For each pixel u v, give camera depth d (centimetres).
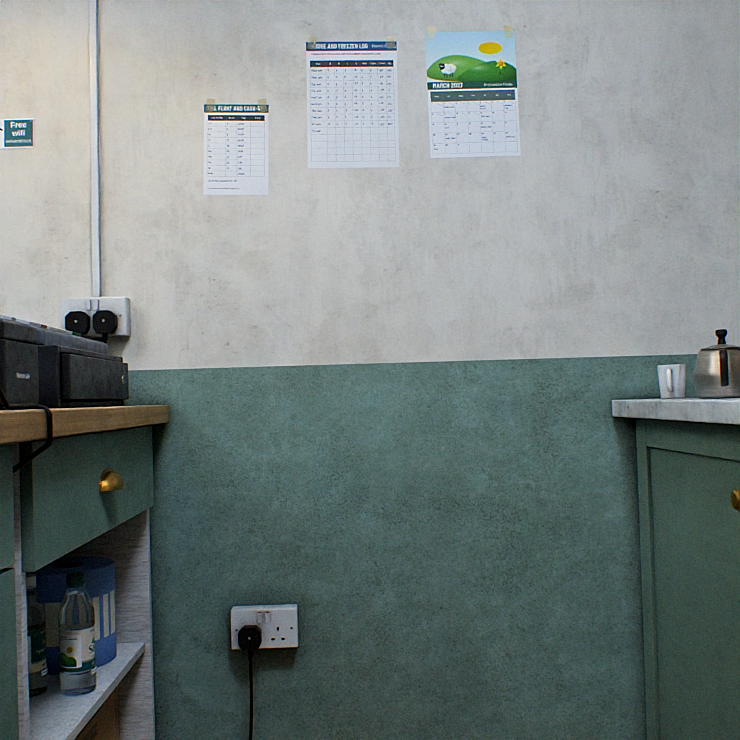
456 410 185.5
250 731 176.3
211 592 182.3
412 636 183.4
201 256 184.9
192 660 181.6
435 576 184.1
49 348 133.6
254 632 175.9
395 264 186.3
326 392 184.7
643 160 189.0
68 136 184.9
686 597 158.1
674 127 189.6
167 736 180.9
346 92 187.2
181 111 185.9
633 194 188.7
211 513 182.9
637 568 185.6
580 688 184.2
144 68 186.0
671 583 165.5
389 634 183.3
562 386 186.5
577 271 187.6
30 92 185.0
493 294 186.8
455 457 185.2
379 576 183.7
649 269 188.2
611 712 184.3
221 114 186.1
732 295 188.6
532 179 188.0
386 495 184.3
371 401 185.0
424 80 188.0
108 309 179.7
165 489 182.8
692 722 156.4
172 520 182.6
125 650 171.8
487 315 186.5
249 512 183.2
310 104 186.9
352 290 185.7
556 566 185.0
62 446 121.3
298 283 185.4
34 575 147.7
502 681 183.7
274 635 178.4
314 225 186.0
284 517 183.4
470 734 183.1
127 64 185.9
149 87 185.9
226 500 183.1
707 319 188.2
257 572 182.8
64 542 120.8
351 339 185.3
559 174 188.3
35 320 183.2
